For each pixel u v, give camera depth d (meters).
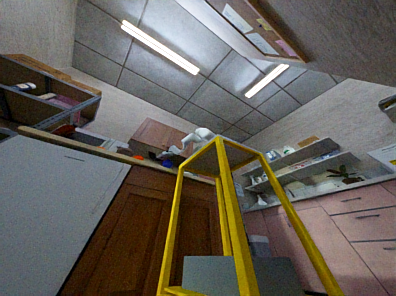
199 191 1.040
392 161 1.127
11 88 0.984
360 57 0.432
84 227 0.558
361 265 0.929
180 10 1.719
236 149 0.833
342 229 1.081
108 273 0.512
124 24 1.799
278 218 1.474
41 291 0.410
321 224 1.190
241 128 3.256
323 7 0.357
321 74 2.288
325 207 1.229
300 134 2.450
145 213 0.729
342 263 0.993
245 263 0.301
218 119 3.065
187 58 2.132
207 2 0.877
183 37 1.928
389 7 0.260
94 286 0.476
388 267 0.852
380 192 1.035
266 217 1.575
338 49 0.467
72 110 1.126
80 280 0.468
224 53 2.072
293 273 0.423
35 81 1.324
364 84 2.076
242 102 2.718
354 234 1.022
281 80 2.374
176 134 1.951
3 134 0.814
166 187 0.911
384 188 1.031
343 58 0.493
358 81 2.168
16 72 1.261
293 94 2.572
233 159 0.917
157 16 1.766
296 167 1.873
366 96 1.968
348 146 1.814
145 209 0.743
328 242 1.101
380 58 0.383
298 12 0.435
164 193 0.872
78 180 0.664
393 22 0.279
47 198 0.561
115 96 2.302
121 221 0.652
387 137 1.576
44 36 1.578
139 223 0.681
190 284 0.448
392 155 1.145
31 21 1.380
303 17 0.440
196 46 2.008
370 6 0.280
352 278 0.929
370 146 1.647
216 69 2.249
